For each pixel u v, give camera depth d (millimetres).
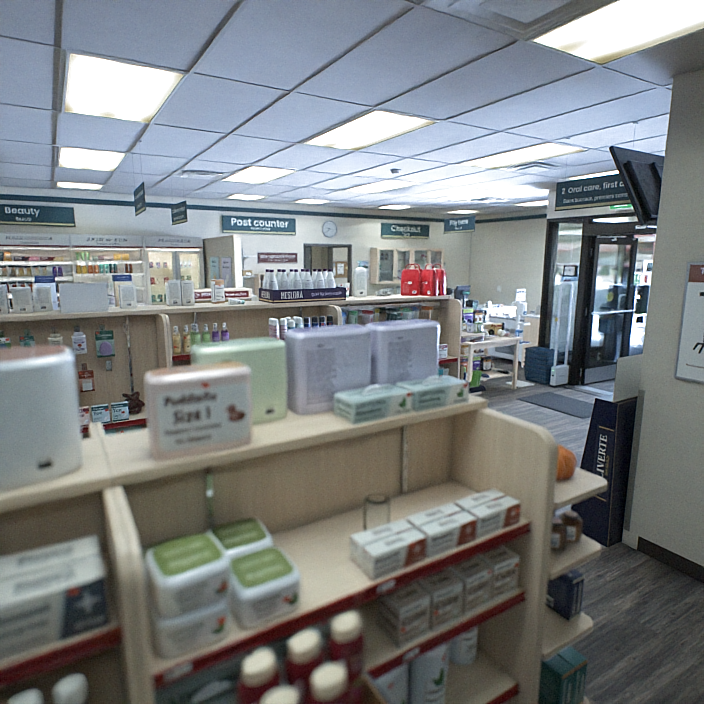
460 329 4358
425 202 8898
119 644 1184
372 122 3669
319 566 1359
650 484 3059
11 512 1162
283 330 3503
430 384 1687
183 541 1155
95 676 1227
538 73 2707
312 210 9405
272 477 1508
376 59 2522
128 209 7775
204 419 1254
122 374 3241
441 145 4431
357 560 1353
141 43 2339
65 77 2754
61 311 2930
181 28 2186
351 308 4042
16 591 952
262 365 1472
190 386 1225
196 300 6351
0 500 1034
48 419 1098
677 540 2951
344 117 3557
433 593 1432
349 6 1994
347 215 9798
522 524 1574
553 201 7280
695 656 2322
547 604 1906
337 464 1627
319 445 1579
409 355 1756
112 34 2245
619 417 3074
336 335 1588
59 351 1158
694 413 2807
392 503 1710
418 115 3494
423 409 1637
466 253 11609
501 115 3501
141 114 3476
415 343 1764
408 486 1807
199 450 1263
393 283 10652
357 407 1490
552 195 7285
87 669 1248
